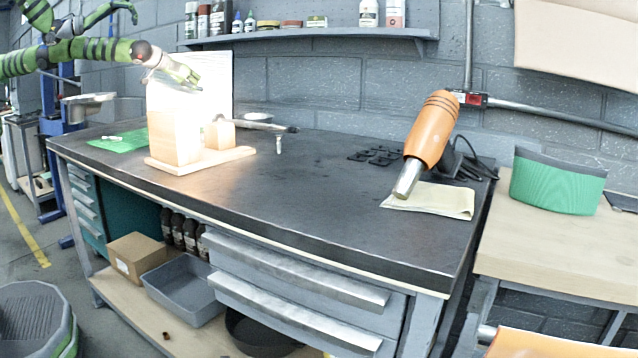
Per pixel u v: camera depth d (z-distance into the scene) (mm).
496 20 866
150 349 1298
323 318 615
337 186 724
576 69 646
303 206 624
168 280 1496
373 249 485
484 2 870
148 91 1251
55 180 2352
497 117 953
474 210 612
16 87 2266
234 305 760
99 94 1280
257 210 603
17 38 3815
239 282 715
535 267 457
